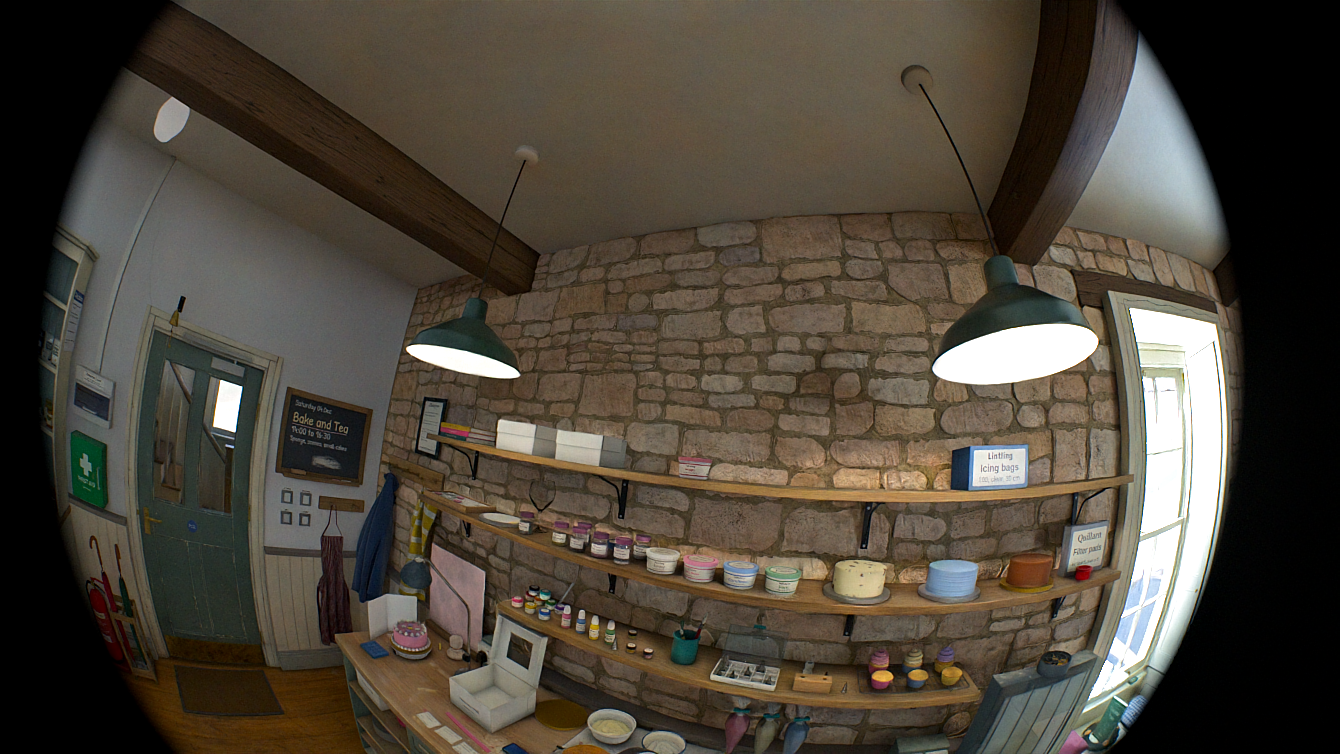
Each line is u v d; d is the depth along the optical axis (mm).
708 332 1390
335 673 1381
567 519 1443
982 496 642
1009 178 715
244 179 1024
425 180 1252
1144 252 444
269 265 1430
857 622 886
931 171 902
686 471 1080
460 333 877
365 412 2111
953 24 385
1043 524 650
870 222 1195
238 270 1233
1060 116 326
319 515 1725
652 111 968
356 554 1771
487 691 1036
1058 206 545
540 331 1776
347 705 1144
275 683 903
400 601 1304
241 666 795
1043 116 399
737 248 1426
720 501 1208
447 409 1942
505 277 1739
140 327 608
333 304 1888
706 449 1277
